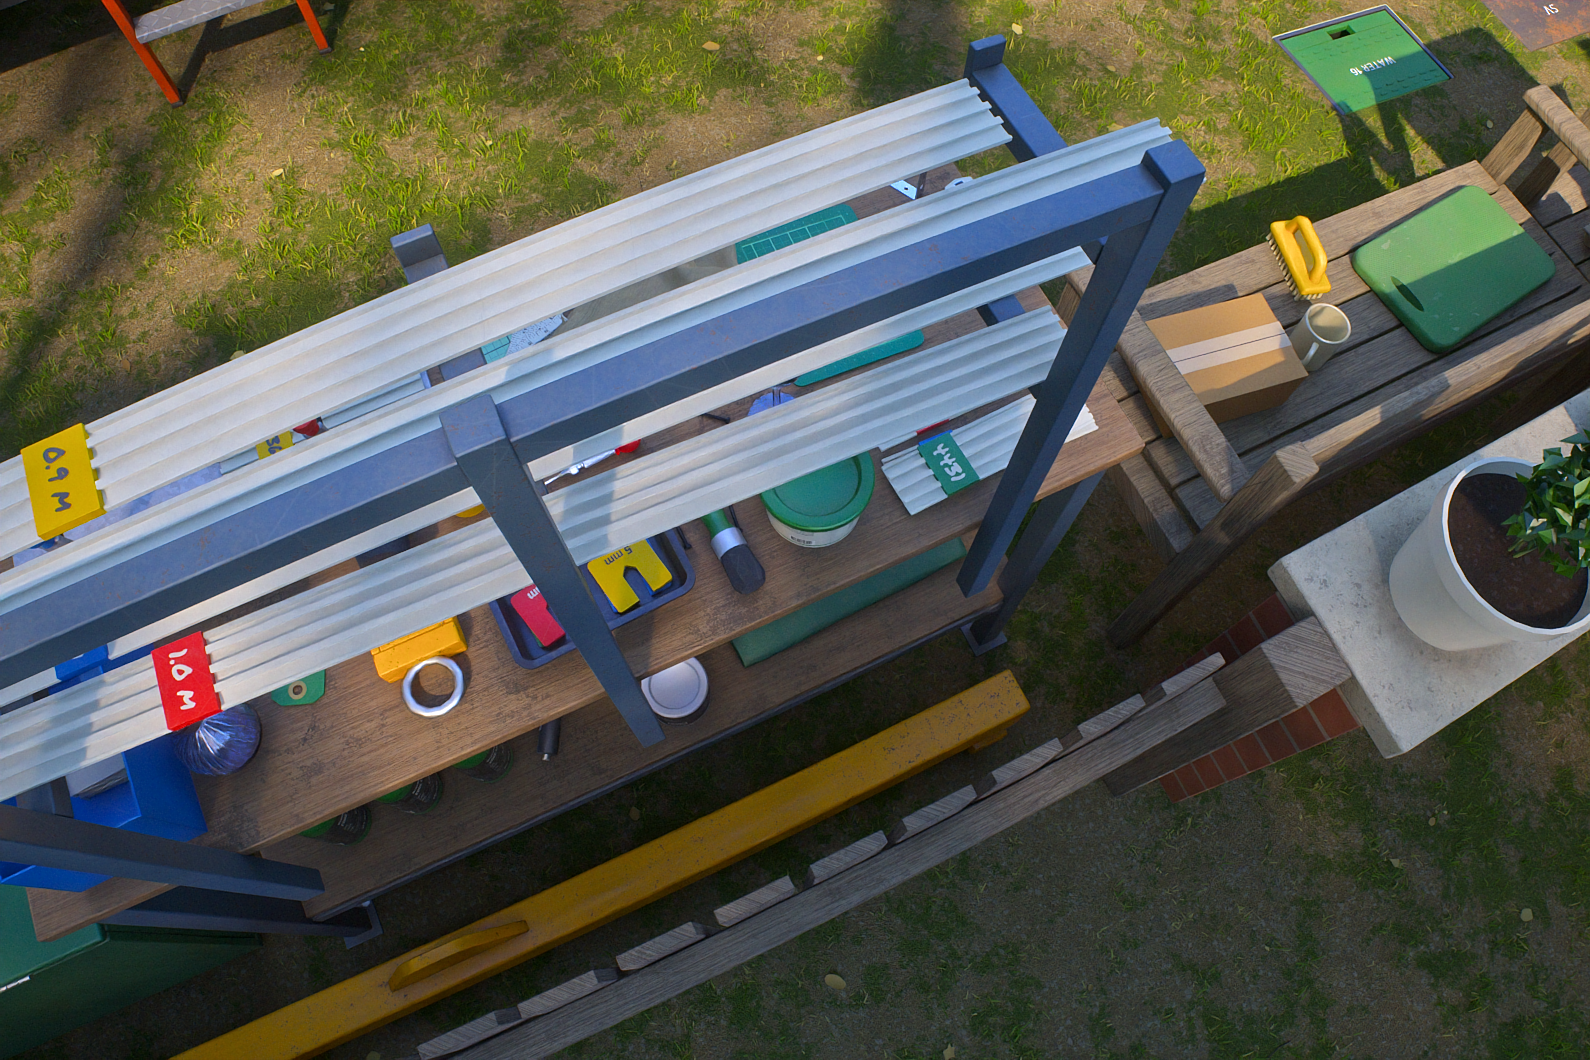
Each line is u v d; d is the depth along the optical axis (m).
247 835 0.998
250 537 0.507
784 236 1.319
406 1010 1.534
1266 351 1.618
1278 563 1.259
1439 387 1.334
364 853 1.492
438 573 0.800
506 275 0.682
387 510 0.535
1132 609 1.833
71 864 0.735
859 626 1.678
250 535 0.508
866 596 1.680
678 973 1.170
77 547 0.588
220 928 1.247
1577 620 1.063
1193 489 1.625
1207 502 1.618
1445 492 1.111
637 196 0.708
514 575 0.809
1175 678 1.200
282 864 1.079
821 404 0.877
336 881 1.473
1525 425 1.350
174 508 0.604
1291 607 1.267
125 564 0.497
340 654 0.776
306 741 1.040
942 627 1.691
